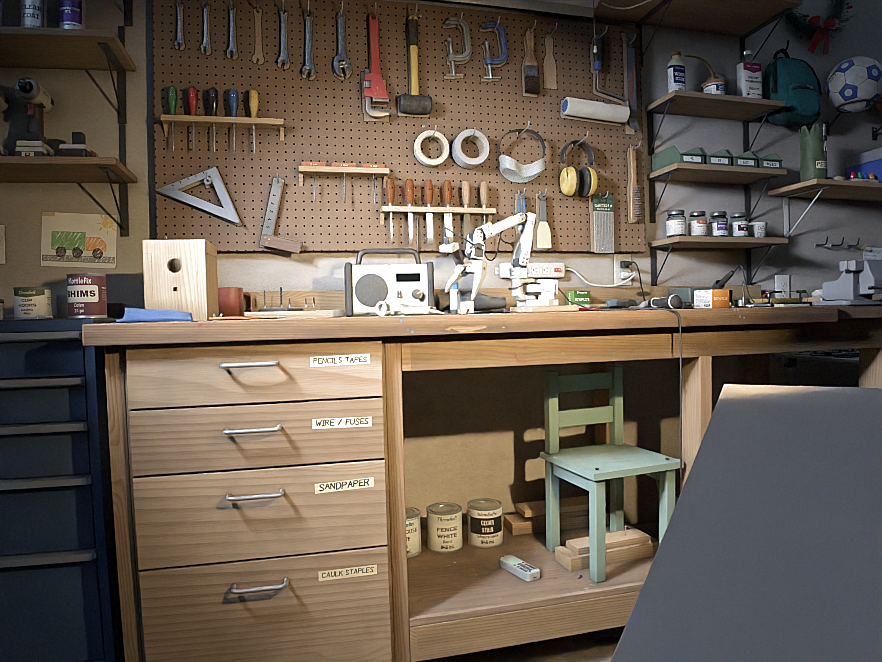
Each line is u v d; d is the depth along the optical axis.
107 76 1.741
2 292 1.689
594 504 1.541
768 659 0.181
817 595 0.221
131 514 1.230
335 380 1.307
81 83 1.724
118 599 1.382
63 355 1.287
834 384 2.431
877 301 1.654
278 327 1.246
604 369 2.046
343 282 1.931
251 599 1.276
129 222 1.770
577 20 2.104
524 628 1.454
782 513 0.313
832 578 0.234
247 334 1.231
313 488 1.302
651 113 2.181
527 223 1.568
